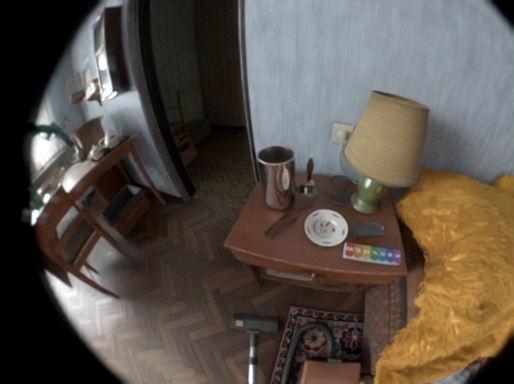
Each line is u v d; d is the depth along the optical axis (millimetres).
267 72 525
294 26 395
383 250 411
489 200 301
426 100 446
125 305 502
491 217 241
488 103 325
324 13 346
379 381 202
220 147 2144
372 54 407
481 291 157
